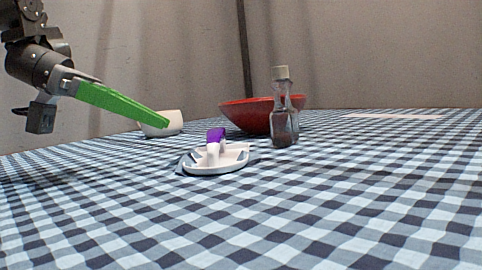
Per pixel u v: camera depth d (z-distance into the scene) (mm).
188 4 1153
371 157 382
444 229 183
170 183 361
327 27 1047
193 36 1175
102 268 182
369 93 977
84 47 904
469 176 267
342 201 255
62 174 459
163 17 1075
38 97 403
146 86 1054
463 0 721
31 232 241
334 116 845
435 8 788
